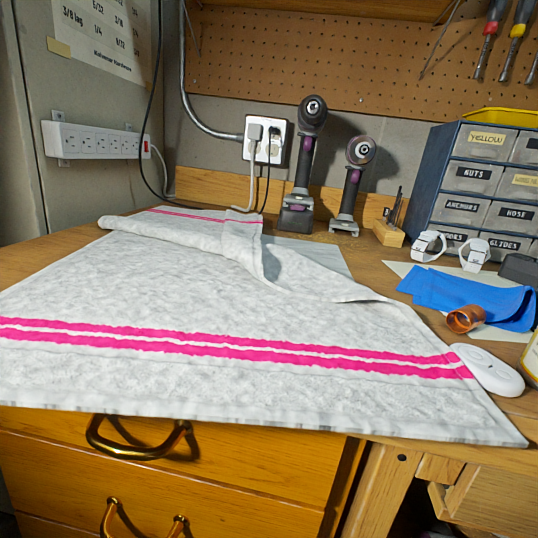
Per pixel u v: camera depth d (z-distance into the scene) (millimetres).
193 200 831
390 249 610
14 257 355
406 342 279
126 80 618
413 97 667
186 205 736
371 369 235
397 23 627
